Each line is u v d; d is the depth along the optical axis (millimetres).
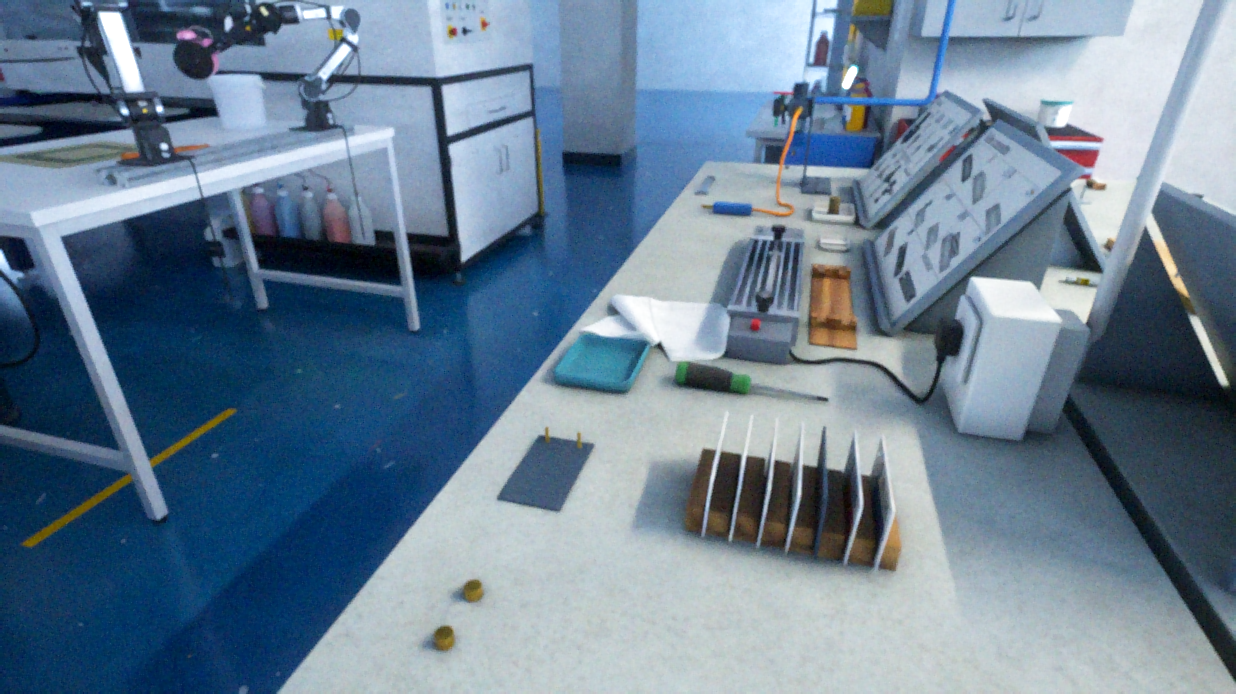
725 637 530
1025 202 919
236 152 1964
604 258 3975
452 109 3296
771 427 802
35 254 4024
